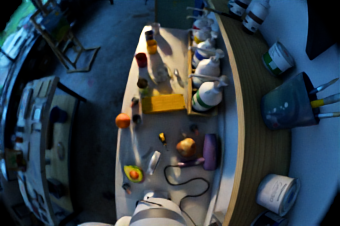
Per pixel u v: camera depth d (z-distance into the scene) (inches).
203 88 17.81
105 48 67.51
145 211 4.03
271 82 7.68
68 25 35.11
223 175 19.38
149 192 20.38
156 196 18.32
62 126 47.25
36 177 20.86
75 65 59.41
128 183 20.52
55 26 26.27
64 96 50.65
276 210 3.16
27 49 31.73
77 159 51.72
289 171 6.01
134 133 22.94
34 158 22.58
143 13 78.92
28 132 24.04
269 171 6.01
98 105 59.01
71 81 60.91
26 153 22.01
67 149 45.16
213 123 24.43
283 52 5.32
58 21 26.27
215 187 20.19
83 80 61.53
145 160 22.02
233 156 17.55
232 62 8.06
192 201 20.68
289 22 4.11
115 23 74.42
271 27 7.37
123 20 75.57
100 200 47.94
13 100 34.54
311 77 3.91
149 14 78.71
